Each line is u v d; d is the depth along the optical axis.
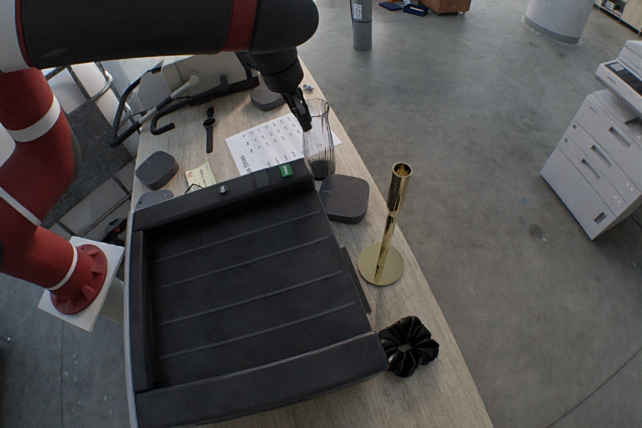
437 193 1.862
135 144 1.577
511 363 1.243
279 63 0.463
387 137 2.186
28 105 0.341
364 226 0.687
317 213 0.488
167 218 0.472
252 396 0.314
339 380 0.317
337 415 0.473
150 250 0.476
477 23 3.342
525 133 2.107
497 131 2.139
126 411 1.269
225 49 0.285
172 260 0.464
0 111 0.314
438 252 1.636
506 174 1.895
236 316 0.404
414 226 1.746
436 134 2.165
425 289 0.589
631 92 0.963
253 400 0.311
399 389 0.487
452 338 0.526
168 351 0.381
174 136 0.951
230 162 0.847
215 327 0.397
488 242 1.631
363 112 2.374
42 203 0.445
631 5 3.312
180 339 0.390
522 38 3.091
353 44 2.986
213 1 0.230
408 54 2.884
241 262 0.452
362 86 2.589
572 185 1.563
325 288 0.417
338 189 0.715
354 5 2.600
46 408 1.251
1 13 0.133
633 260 1.399
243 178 0.503
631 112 1.140
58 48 0.179
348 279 0.421
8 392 1.286
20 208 0.403
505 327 1.348
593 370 1.121
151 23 0.210
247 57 0.471
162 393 0.319
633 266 1.378
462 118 2.250
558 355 1.212
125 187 1.643
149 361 0.356
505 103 2.334
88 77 1.172
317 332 0.383
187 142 0.923
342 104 2.457
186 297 0.426
